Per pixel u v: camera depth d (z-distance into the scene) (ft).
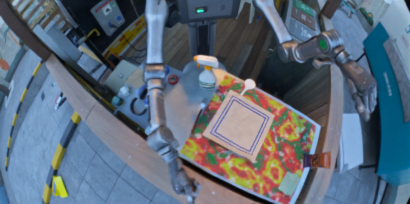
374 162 3.451
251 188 1.773
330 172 1.608
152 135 1.477
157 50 1.974
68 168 4.847
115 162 5.006
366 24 8.090
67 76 2.688
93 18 4.311
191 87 2.402
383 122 2.547
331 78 2.277
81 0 3.259
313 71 3.447
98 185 4.622
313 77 3.347
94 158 5.065
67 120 7.374
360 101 0.593
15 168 4.664
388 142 1.812
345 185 3.660
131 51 7.017
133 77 2.839
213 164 1.946
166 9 1.850
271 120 2.116
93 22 4.432
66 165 4.900
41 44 2.646
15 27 1.179
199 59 1.714
